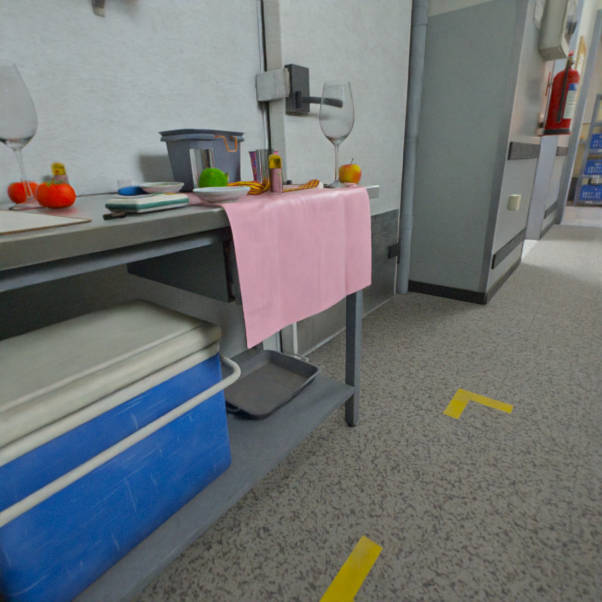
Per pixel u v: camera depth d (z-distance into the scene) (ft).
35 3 2.471
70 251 1.365
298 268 2.372
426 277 7.614
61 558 1.854
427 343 5.647
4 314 2.655
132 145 3.137
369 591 2.426
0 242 1.199
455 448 3.594
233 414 3.363
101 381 1.855
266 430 3.148
